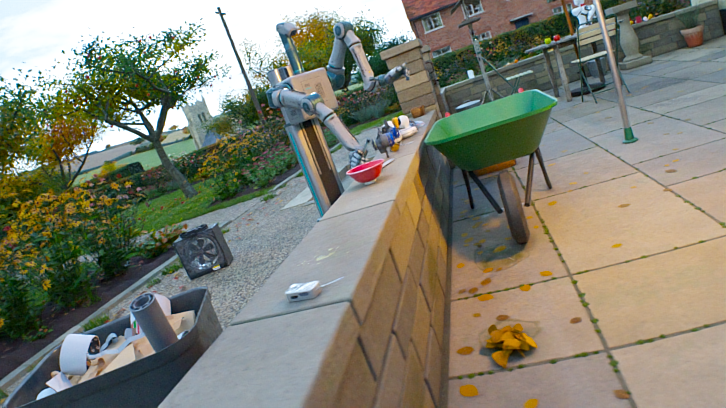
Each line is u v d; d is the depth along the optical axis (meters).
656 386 0.932
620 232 1.678
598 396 0.981
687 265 1.304
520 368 1.181
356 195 1.452
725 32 5.657
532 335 1.296
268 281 0.932
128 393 0.672
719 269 1.215
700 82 3.534
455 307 1.614
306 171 2.536
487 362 1.257
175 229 4.343
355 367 0.710
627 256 1.498
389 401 0.810
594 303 1.324
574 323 1.272
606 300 1.314
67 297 3.132
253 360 0.620
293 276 0.905
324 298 0.741
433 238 1.833
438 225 2.086
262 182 6.508
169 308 0.897
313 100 2.011
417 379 1.019
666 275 1.303
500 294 1.586
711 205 1.583
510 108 2.475
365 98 13.804
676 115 2.879
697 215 1.557
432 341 1.283
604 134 3.097
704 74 3.771
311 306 0.734
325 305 0.725
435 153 2.953
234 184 6.857
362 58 2.270
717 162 1.917
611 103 4.018
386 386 0.817
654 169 2.140
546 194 2.384
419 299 1.292
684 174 1.943
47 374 0.813
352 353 0.714
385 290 0.989
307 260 0.974
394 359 0.906
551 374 1.113
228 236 3.986
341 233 1.083
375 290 0.922
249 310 0.811
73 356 0.749
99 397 0.662
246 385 0.561
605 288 1.374
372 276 0.843
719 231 1.398
